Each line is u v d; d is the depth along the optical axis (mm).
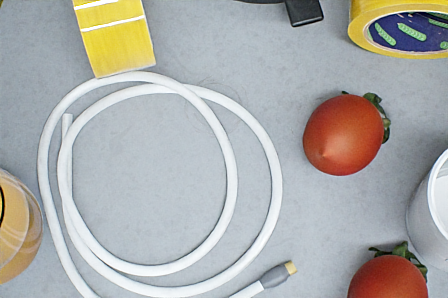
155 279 670
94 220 682
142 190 688
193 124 701
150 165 693
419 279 616
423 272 644
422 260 672
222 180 689
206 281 663
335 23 721
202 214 682
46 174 685
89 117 694
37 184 690
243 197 685
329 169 637
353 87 707
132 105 705
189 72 712
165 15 724
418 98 704
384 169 690
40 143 691
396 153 693
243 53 715
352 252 674
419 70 710
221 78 710
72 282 666
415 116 701
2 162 694
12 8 727
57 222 676
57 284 670
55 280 671
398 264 618
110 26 624
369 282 609
